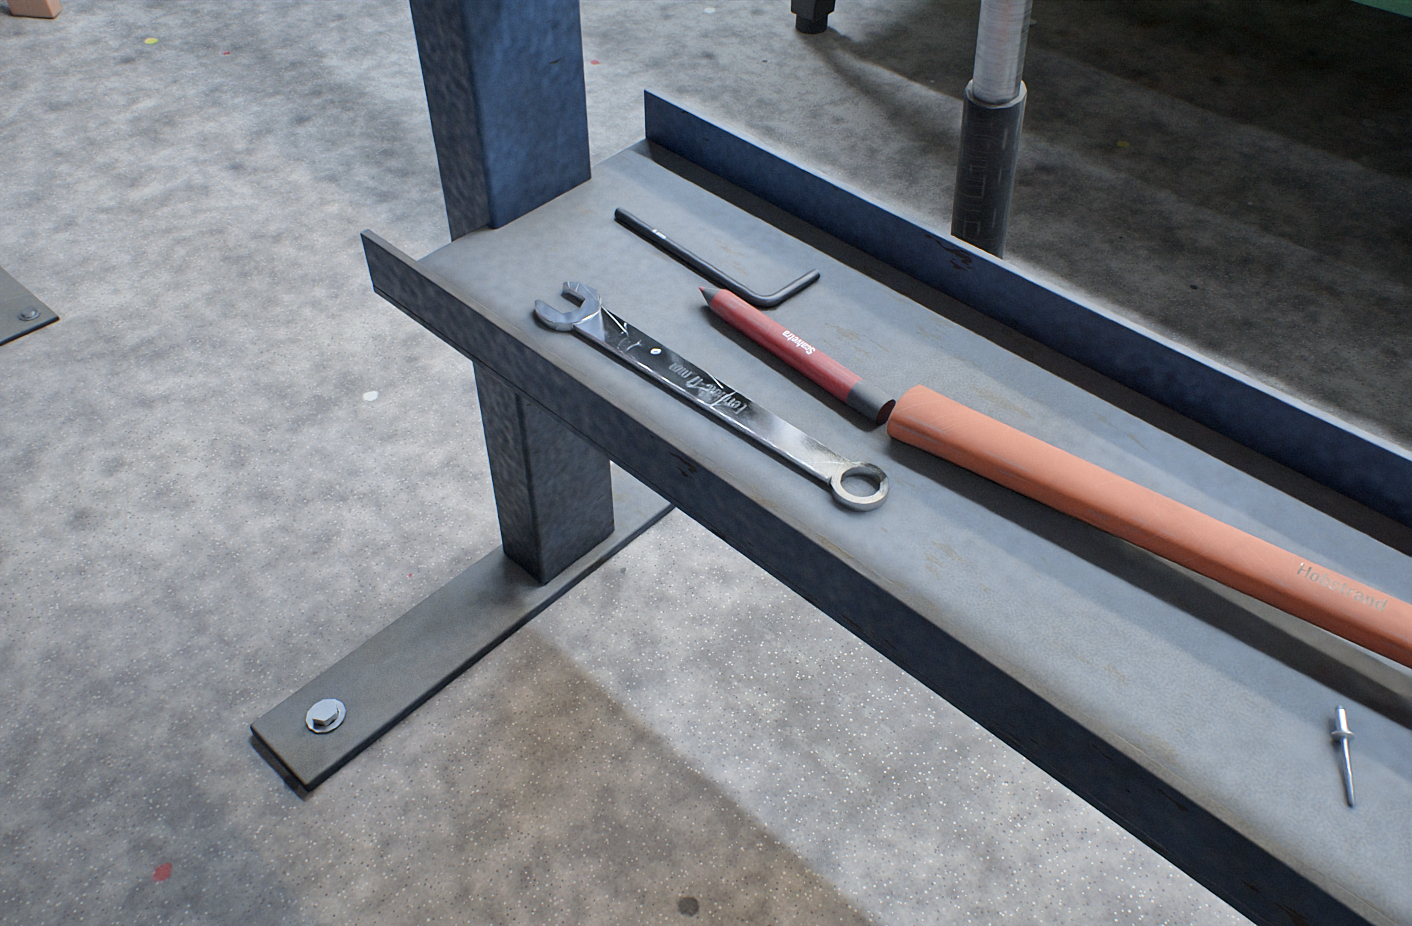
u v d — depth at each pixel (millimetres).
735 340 645
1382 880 441
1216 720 484
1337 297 1236
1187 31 1634
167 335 1175
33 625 936
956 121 1475
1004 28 604
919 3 1694
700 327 652
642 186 748
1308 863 444
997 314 655
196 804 832
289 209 1327
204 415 1098
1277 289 1245
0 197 1329
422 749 861
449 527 1007
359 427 1090
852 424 600
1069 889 796
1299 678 499
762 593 962
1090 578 533
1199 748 475
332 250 1276
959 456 565
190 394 1117
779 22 1652
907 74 1555
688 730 873
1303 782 466
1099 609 521
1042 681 495
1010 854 812
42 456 1060
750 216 726
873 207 678
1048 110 1494
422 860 804
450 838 815
